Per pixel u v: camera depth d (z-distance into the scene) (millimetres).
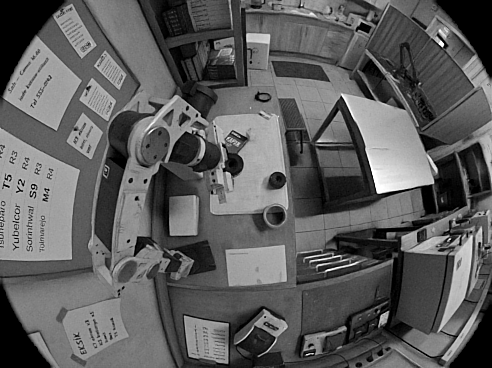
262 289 542
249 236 593
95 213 137
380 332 434
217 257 574
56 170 146
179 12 330
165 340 413
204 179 646
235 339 419
